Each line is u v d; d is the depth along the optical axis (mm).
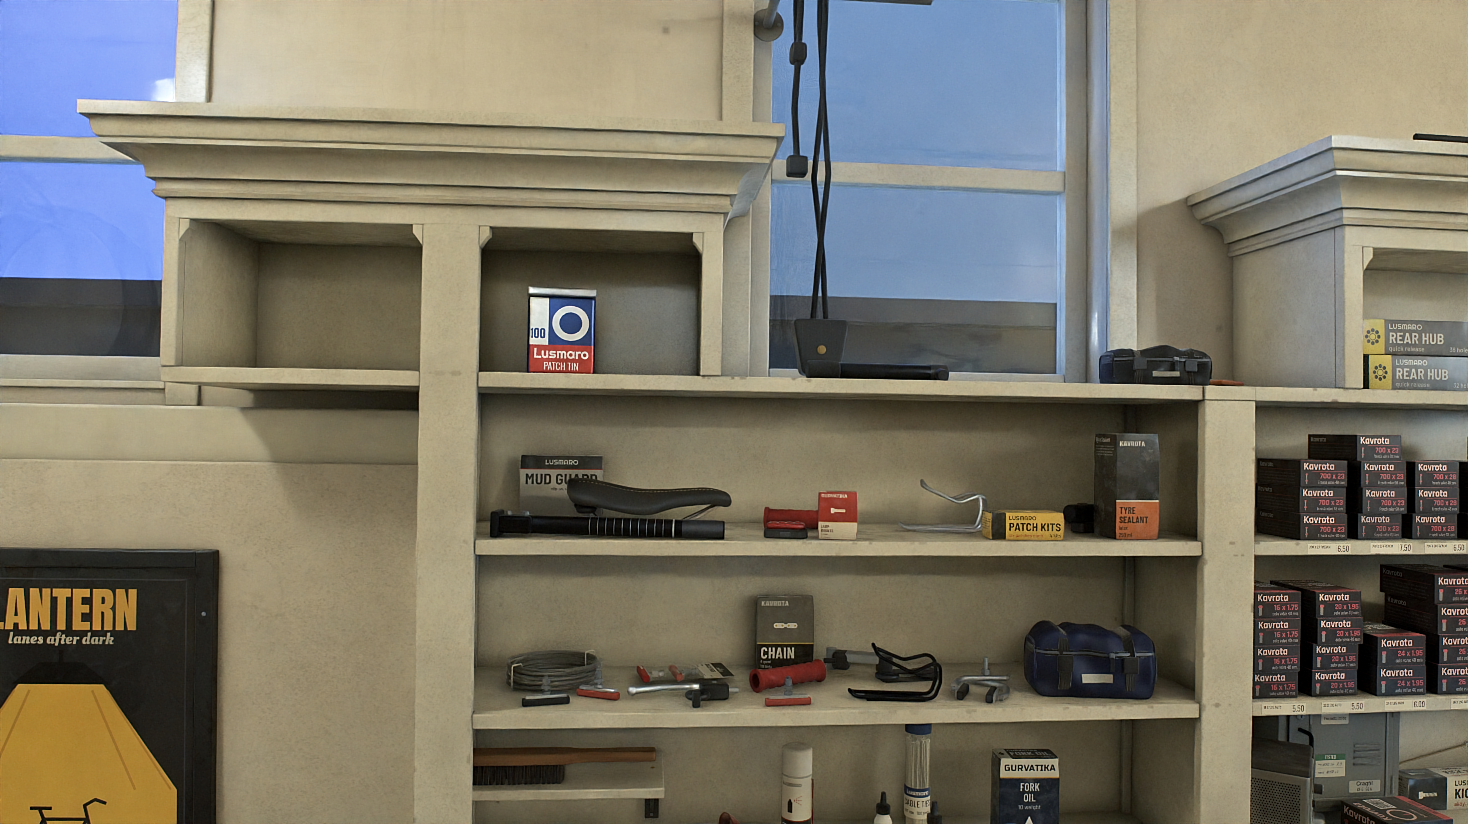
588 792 1420
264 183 1294
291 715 1483
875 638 1643
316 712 1486
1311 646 1455
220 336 1425
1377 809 1542
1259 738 1573
